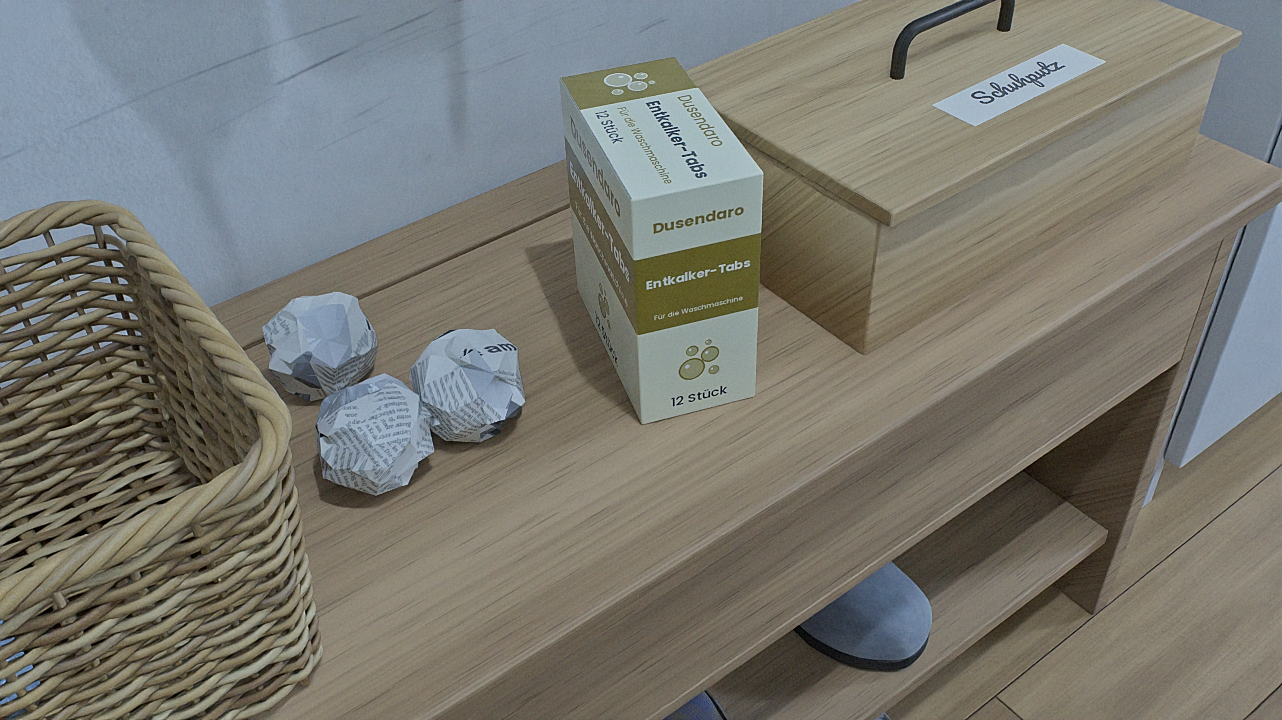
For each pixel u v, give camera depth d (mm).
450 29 702
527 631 513
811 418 605
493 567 540
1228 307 982
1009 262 684
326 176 702
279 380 617
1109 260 695
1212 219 721
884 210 576
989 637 1050
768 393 620
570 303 683
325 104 678
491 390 574
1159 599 1074
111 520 563
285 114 666
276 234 702
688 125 562
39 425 622
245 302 695
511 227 744
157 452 596
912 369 630
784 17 868
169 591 404
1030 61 679
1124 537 1000
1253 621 1052
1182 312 818
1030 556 981
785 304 675
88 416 630
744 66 688
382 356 654
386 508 569
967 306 668
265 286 706
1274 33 853
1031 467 1044
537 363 645
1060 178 670
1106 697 1000
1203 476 1183
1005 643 1044
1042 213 678
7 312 627
